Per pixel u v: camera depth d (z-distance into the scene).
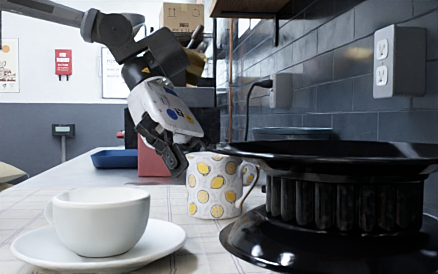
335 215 0.414
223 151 0.417
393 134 0.730
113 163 1.165
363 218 0.407
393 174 0.383
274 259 0.402
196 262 0.413
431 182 0.625
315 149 0.599
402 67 0.633
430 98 0.627
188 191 0.596
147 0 5.131
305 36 1.178
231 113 2.293
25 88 5.025
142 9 5.130
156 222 0.484
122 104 5.165
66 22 0.694
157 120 0.619
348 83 0.906
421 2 0.645
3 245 0.466
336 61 0.968
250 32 1.922
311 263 0.383
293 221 0.448
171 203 0.694
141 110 0.641
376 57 0.676
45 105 5.062
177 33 2.938
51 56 5.039
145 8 5.134
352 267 0.372
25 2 0.680
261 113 1.707
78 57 5.075
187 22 3.154
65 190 0.818
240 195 0.595
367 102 0.822
